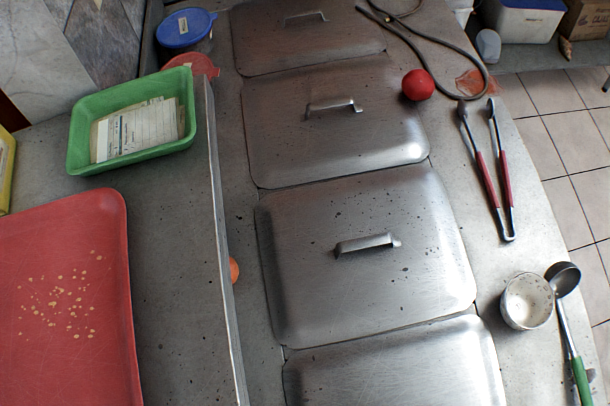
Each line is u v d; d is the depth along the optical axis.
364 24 0.899
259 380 0.620
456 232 0.686
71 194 0.549
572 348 0.571
